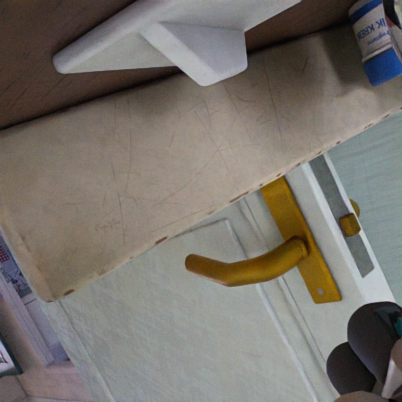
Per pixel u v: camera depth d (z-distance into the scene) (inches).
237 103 12.70
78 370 47.52
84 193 9.85
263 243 24.47
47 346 248.86
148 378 38.64
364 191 30.44
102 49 6.66
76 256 9.52
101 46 6.59
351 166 30.28
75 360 46.89
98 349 42.45
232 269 22.33
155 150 11.02
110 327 39.10
